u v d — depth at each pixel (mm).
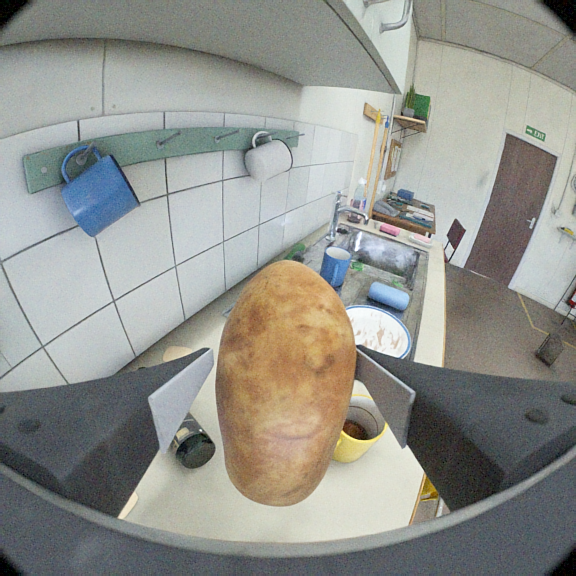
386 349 564
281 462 69
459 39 1621
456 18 1230
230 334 90
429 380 52
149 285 463
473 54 1732
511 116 1899
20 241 220
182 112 367
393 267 1186
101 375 410
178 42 267
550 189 2003
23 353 255
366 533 257
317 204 1058
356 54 305
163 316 525
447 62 1977
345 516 282
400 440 50
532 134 1841
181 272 531
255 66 449
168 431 52
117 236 364
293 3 164
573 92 1160
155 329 514
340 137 1013
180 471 318
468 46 1687
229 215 602
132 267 413
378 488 317
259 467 71
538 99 1555
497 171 2363
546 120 1628
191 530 246
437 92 2271
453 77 2052
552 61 971
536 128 1769
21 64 117
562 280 2323
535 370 1619
